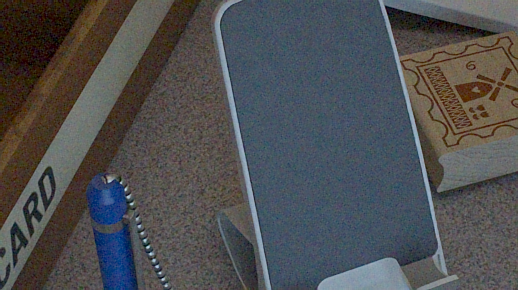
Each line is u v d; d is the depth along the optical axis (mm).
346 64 473
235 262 538
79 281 540
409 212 495
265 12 461
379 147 484
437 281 482
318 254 489
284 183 476
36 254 522
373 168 486
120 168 584
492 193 562
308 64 469
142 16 581
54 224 534
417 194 494
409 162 489
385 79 478
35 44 578
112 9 546
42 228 522
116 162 586
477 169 554
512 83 567
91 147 557
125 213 374
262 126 469
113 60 559
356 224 490
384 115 482
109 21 546
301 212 481
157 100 613
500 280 529
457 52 582
